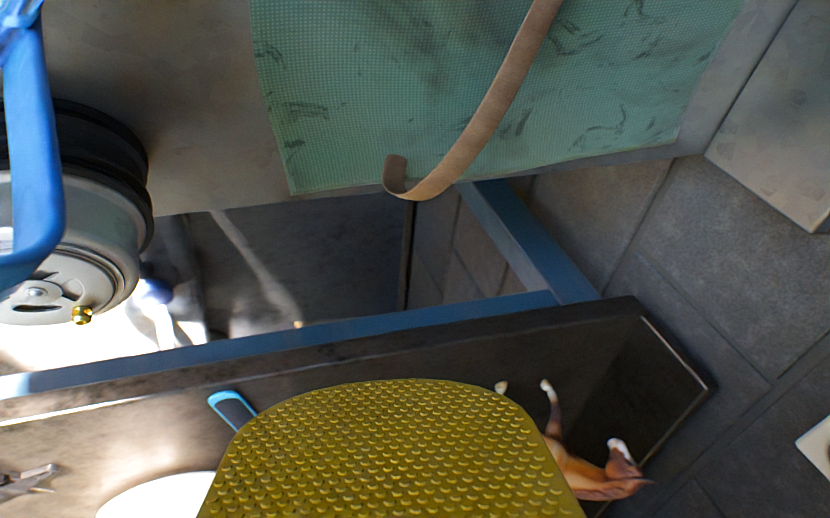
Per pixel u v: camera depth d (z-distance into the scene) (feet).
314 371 1.833
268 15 1.062
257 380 1.794
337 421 0.727
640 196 2.031
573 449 2.723
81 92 1.097
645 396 2.116
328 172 1.360
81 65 1.061
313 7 1.071
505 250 2.513
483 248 3.397
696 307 1.927
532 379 2.240
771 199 1.460
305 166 1.331
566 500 0.560
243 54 1.109
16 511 2.031
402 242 4.664
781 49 1.367
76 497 2.064
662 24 1.278
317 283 4.803
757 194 1.493
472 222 3.473
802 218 1.397
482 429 0.688
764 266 1.630
